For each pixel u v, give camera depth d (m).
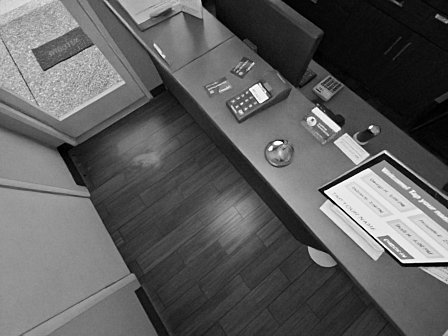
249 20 0.629
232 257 1.377
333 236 0.427
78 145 1.706
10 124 1.243
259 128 0.519
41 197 1.127
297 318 1.250
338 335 1.214
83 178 1.606
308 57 0.541
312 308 1.264
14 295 0.710
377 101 1.746
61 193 1.288
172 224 1.464
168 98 1.834
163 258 1.390
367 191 0.354
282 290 1.302
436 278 0.395
